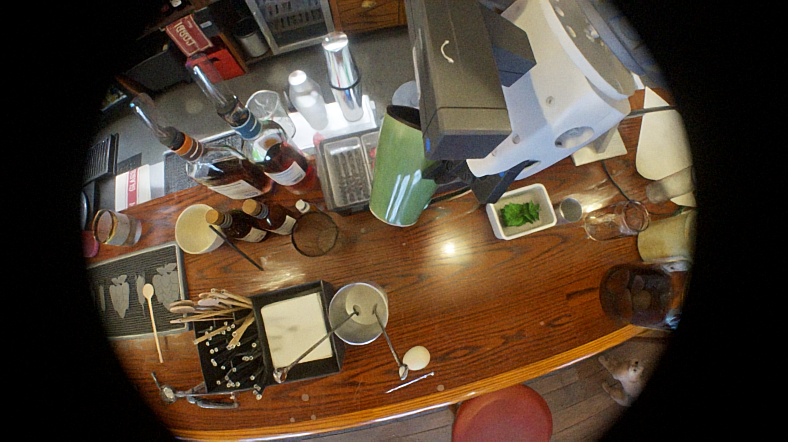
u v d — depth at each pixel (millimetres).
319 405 504
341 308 499
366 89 1800
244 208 411
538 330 524
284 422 497
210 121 1782
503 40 120
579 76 113
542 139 141
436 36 107
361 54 1859
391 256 560
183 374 516
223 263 563
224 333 400
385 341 527
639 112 430
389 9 1637
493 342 522
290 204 586
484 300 539
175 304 376
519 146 151
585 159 584
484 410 736
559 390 1405
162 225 582
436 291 545
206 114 1795
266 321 460
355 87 647
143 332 523
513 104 149
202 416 498
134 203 831
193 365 520
